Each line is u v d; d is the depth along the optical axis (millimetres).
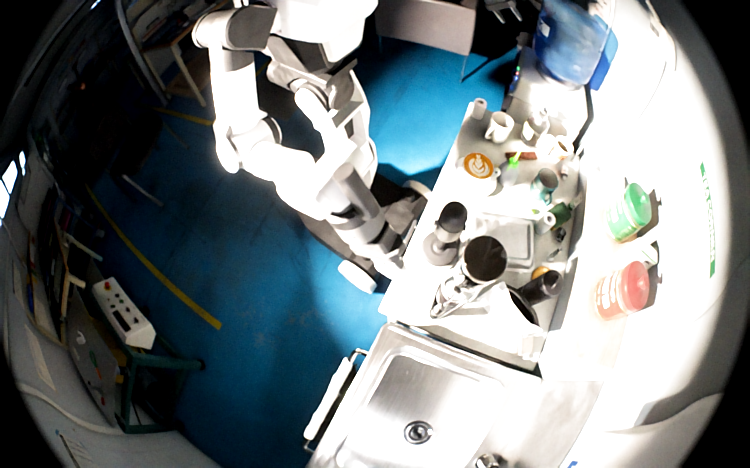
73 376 594
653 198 401
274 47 605
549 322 783
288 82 817
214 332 1553
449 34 1719
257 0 443
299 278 1652
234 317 1584
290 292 1627
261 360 1496
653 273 348
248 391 1429
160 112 2286
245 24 398
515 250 844
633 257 367
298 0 424
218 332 1553
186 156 2021
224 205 1838
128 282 1674
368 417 784
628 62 491
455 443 724
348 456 734
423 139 1935
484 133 1025
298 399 1416
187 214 1835
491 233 866
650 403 169
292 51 583
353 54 2300
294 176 540
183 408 1362
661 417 90
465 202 932
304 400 1414
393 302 837
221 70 459
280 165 520
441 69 2192
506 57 2276
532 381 652
